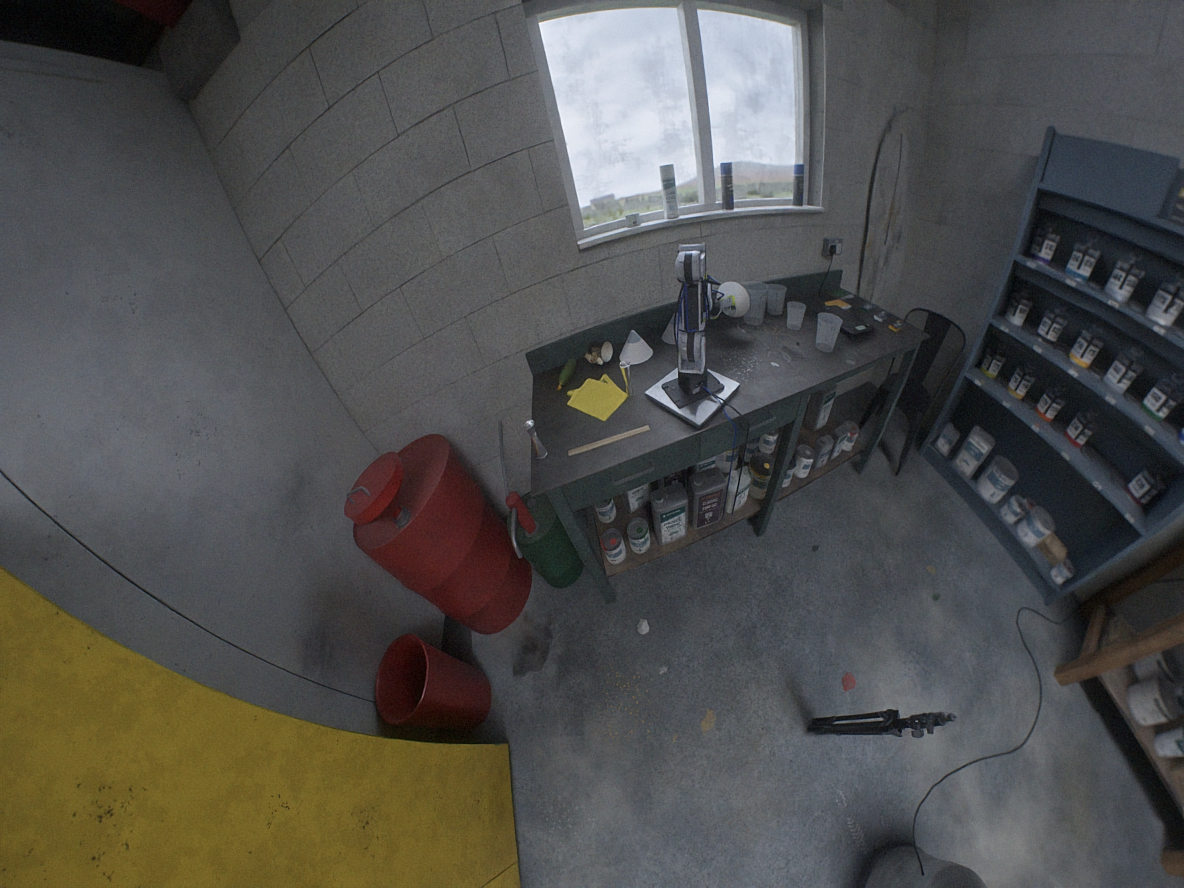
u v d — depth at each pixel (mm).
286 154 406
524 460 1517
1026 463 625
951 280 918
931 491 1114
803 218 1020
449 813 477
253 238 485
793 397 796
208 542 319
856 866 333
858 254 1168
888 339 823
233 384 458
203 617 254
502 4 403
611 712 1000
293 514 650
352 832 231
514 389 1259
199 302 316
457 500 1000
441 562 937
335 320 814
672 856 570
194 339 312
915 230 1045
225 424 423
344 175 550
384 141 547
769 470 1242
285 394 684
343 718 568
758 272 1169
